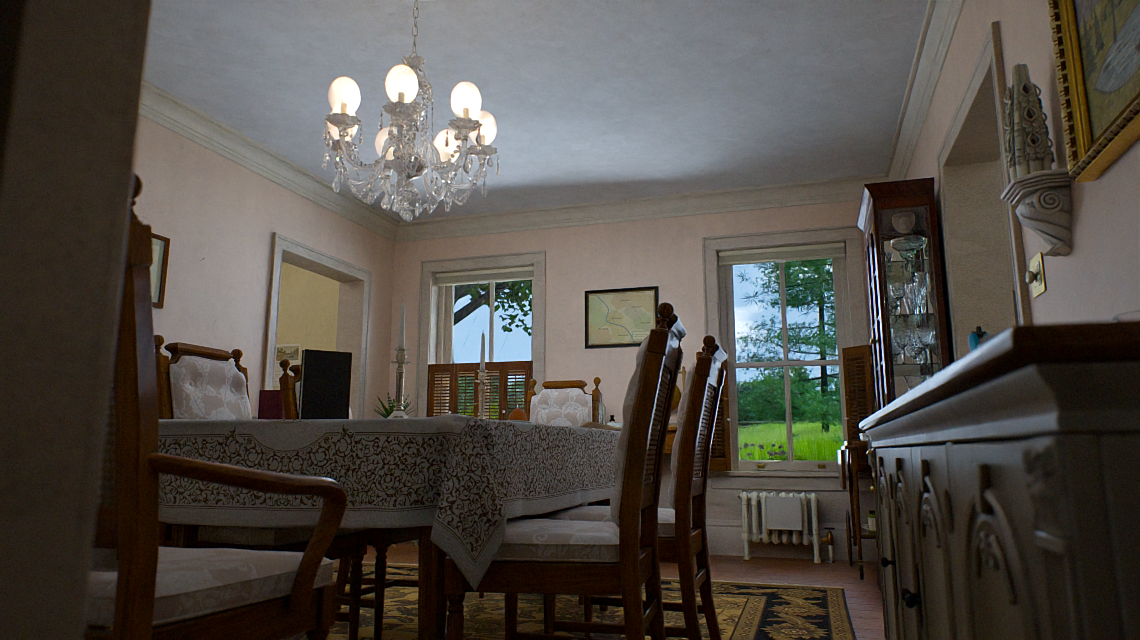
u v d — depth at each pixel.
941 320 3.503
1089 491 0.548
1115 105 1.575
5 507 0.411
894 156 4.734
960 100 3.003
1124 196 1.591
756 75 3.815
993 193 3.406
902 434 1.523
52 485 0.437
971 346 1.429
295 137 4.582
